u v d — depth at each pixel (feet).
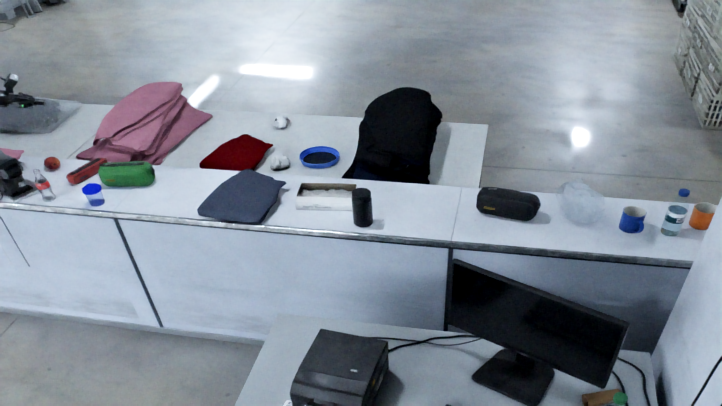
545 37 20.662
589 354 5.927
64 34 22.909
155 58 20.569
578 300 8.265
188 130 11.069
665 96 16.929
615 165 14.259
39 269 10.085
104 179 9.138
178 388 9.679
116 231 9.063
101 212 8.785
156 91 11.070
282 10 23.917
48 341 10.573
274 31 22.100
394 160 9.206
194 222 8.561
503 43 20.366
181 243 8.971
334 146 10.592
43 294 10.564
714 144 14.830
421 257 8.261
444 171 9.833
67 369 10.060
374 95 17.635
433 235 8.070
